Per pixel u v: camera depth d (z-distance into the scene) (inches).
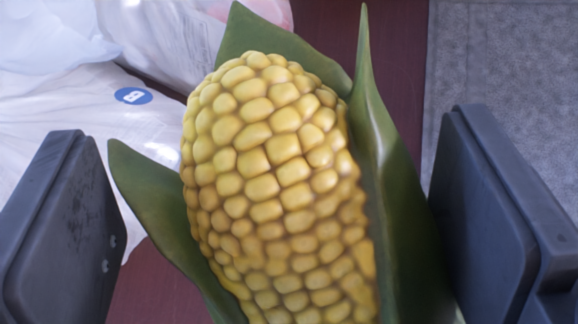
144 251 18.05
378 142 3.31
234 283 3.54
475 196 3.18
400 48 19.26
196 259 3.70
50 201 3.01
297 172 3.22
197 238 3.72
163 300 17.51
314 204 3.25
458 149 3.43
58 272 2.97
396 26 19.53
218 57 4.62
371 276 3.33
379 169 3.32
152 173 4.18
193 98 3.58
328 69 4.31
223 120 3.32
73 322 3.13
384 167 3.35
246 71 3.41
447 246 3.81
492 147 3.17
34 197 2.97
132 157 4.19
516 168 2.99
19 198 2.97
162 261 17.89
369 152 3.35
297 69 3.58
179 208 3.98
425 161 17.81
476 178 3.15
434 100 18.39
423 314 3.46
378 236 3.33
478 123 3.39
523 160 3.05
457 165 3.47
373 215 3.34
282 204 3.25
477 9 19.22
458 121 3.51
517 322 2.88
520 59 18.51
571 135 17.57
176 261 3.61
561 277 2.57
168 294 17.55
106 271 3.71
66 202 3.14
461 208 3.45
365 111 3.30
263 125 3.26
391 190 3.40
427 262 3.56
